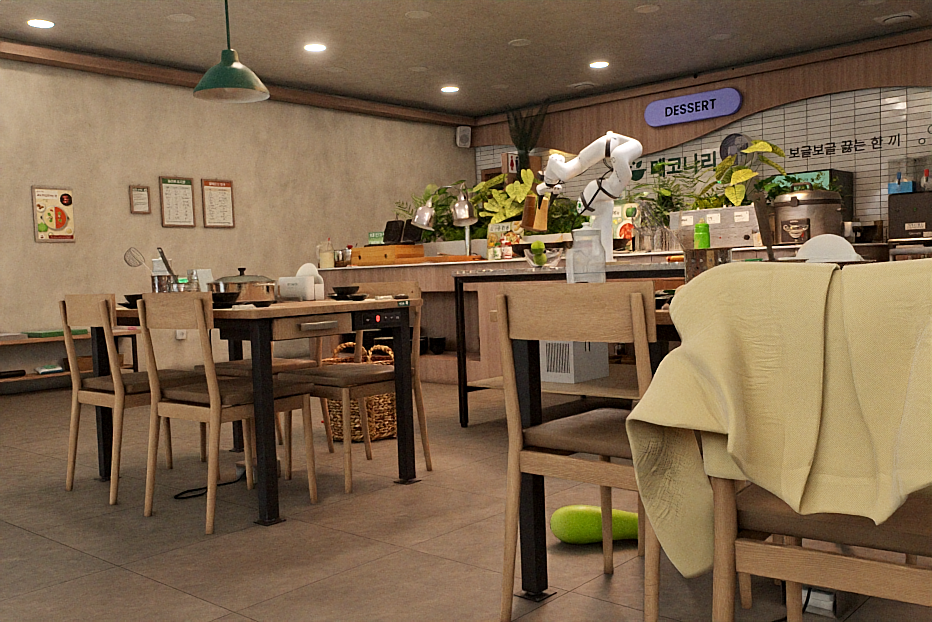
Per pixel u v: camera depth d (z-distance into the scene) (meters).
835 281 1.178
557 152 10.231
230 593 2.322
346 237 9.489
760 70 8.369
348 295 3.417
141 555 2.680
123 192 7.609
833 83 7.995
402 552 2.599
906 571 1.202
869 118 7.944
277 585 2.366
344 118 9.456
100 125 7.457
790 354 1.208
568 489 3.257
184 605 2.253
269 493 2.954
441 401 5.585
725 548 1.336
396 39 7.268
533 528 2.184
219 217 8.303
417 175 10.298
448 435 4.417
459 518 2.930
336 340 7.378
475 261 6.164
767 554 1.311
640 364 1.766
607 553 2.351
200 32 6.879
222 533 2.871
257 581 2.404
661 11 6.778
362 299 3.424
